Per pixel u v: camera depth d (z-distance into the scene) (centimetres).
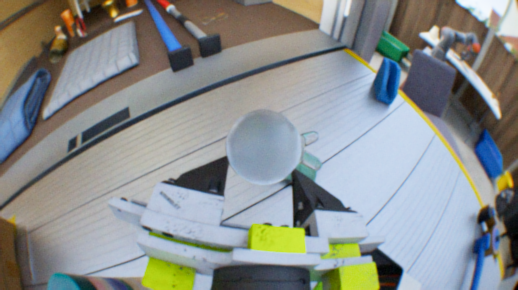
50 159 38.2
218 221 10.1
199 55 60.3
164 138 41.4
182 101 50.4
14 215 25.8
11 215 25.5
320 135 40.9
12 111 37.5
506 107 70.9
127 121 44.8
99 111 47.7
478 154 118.7
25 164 36.8
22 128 38.8
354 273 8.1
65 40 81.4
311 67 55.5
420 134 40.5
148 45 68.9
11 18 48.6
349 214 11.9
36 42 103.5
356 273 8.1
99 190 33.9
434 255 22.1
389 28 235.9
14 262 16.2
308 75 53.1
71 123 45.8
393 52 206.2
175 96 48.9
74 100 52.5
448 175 32.3
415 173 34.1
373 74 55.2
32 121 47.8
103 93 52.6
